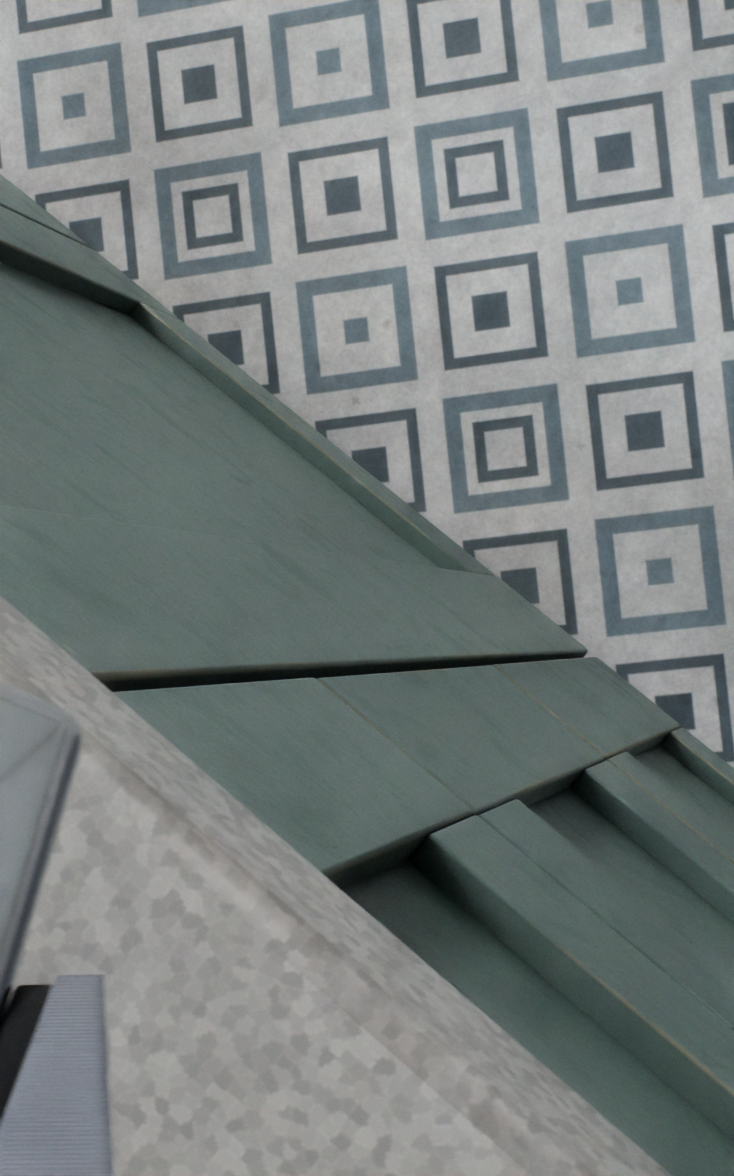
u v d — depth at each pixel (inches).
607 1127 10.41
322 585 24.62
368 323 43.51
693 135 41.96
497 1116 9.65
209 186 44.37
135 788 10.12
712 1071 17.01
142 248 44.71
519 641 32.53
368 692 20.92
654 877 24.73
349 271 43.62
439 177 43.19
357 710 19.87
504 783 21.60
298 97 43.92
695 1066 17.01
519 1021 15.72
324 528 31.35
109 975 10.07
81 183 45.06
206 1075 9.95
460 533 43.00
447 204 43.14
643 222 42.18
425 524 38.09
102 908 10.08
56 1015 3.81
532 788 22.52
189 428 30.88
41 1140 3.35
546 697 29.18
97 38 45.00
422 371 43.23
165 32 44.64
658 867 25.50
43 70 45.29
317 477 36.16
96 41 45.01
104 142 44.94
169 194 44.58
